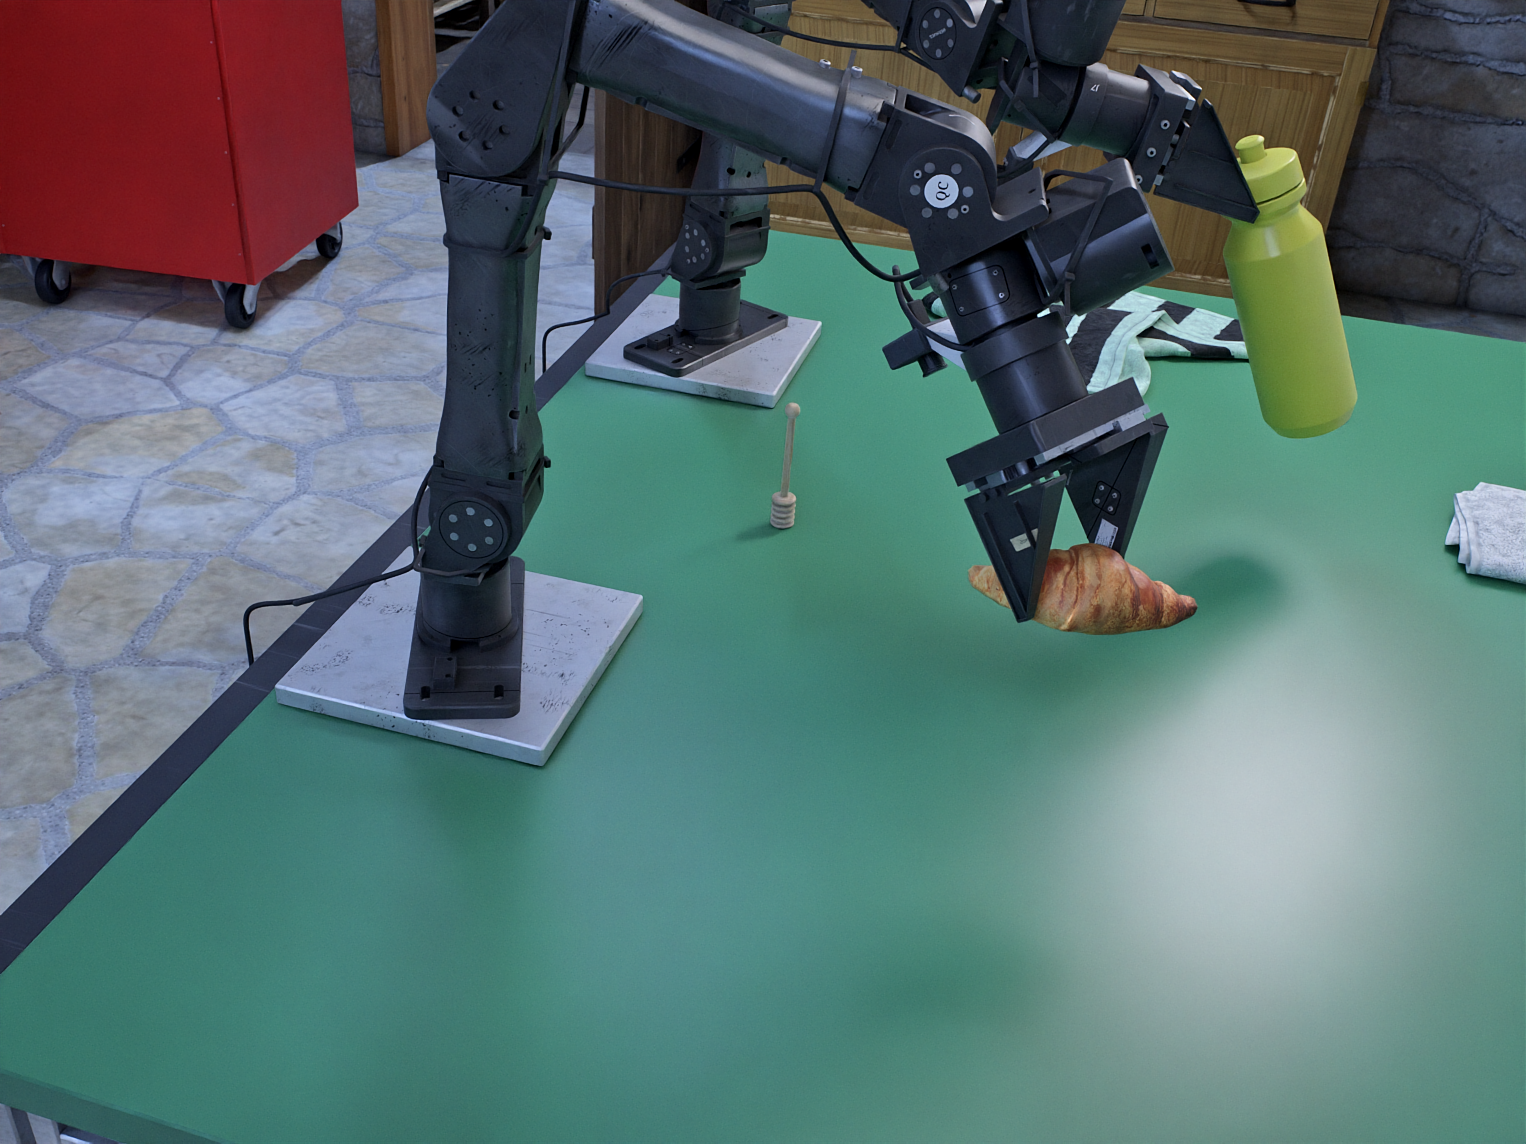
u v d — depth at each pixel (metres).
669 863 0.881
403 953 0.811
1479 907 0.883
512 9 0.763
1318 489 1.327
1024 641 1.098
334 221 3.449
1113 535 0.898
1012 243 0.830
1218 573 1.195
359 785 0.926
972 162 0.776
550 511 1.226
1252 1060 0.777
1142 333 1.598
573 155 4.430
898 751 0.981
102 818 0.894
